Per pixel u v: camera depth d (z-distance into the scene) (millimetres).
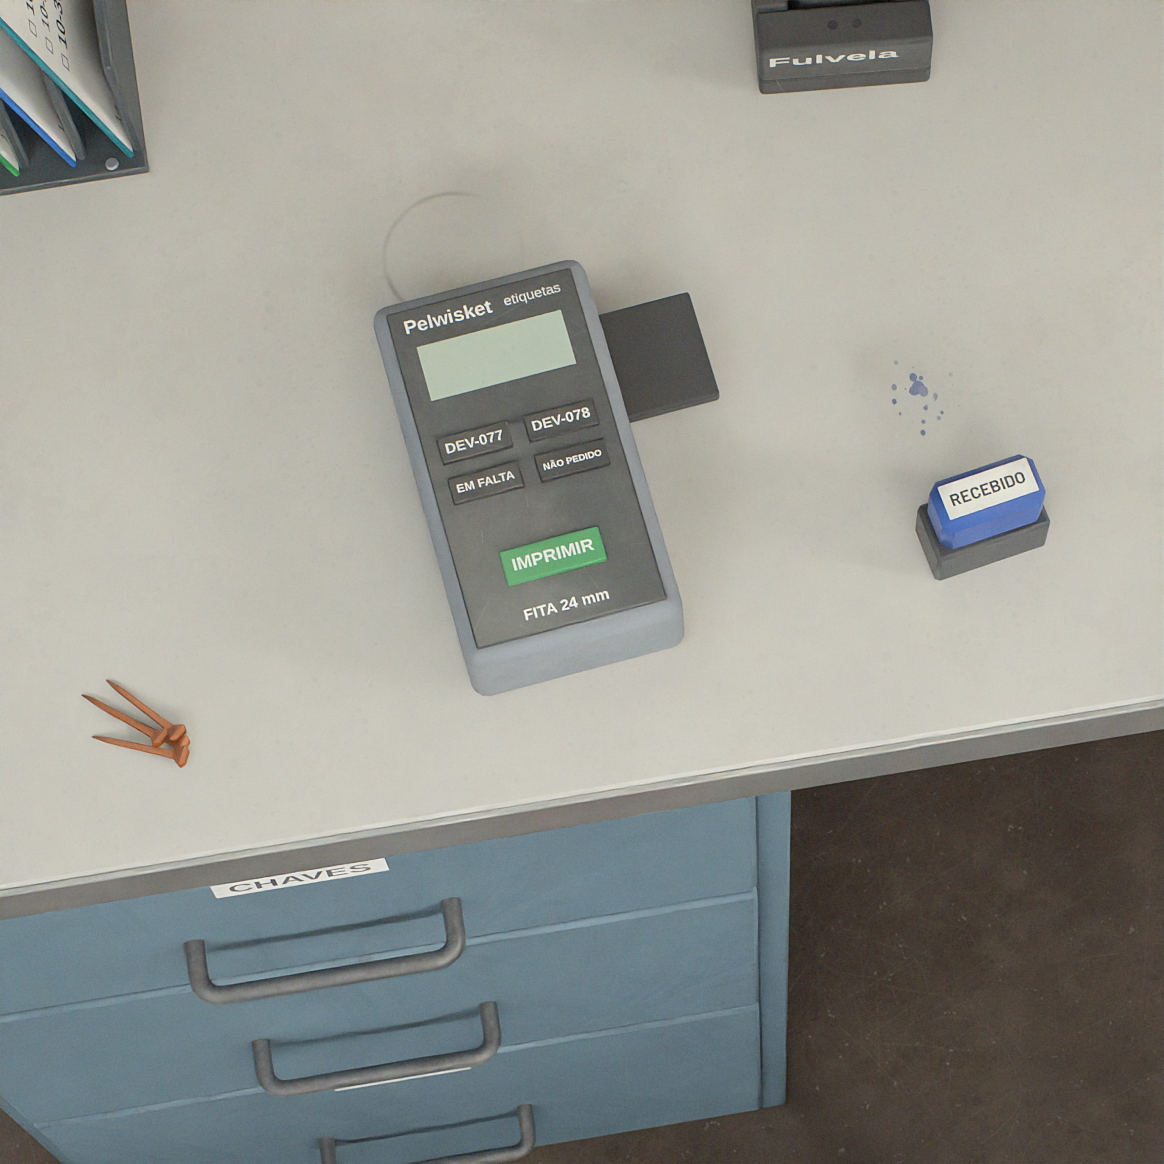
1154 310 1679
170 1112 2126
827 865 2564
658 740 1624
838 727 1625
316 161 1709
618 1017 2079
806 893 2558
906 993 2537
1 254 1698
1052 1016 2530
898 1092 2517
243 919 1734
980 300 1682
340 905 1739
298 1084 1975
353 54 1724
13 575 1653
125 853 1614
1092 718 1626
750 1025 2160
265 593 1648
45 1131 2119
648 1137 2511
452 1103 2236
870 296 1684
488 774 1622
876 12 1676
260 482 1663
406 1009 1972
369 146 1710
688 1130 2512
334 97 1718
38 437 1672
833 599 1642
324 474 1664
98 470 1667
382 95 1718
